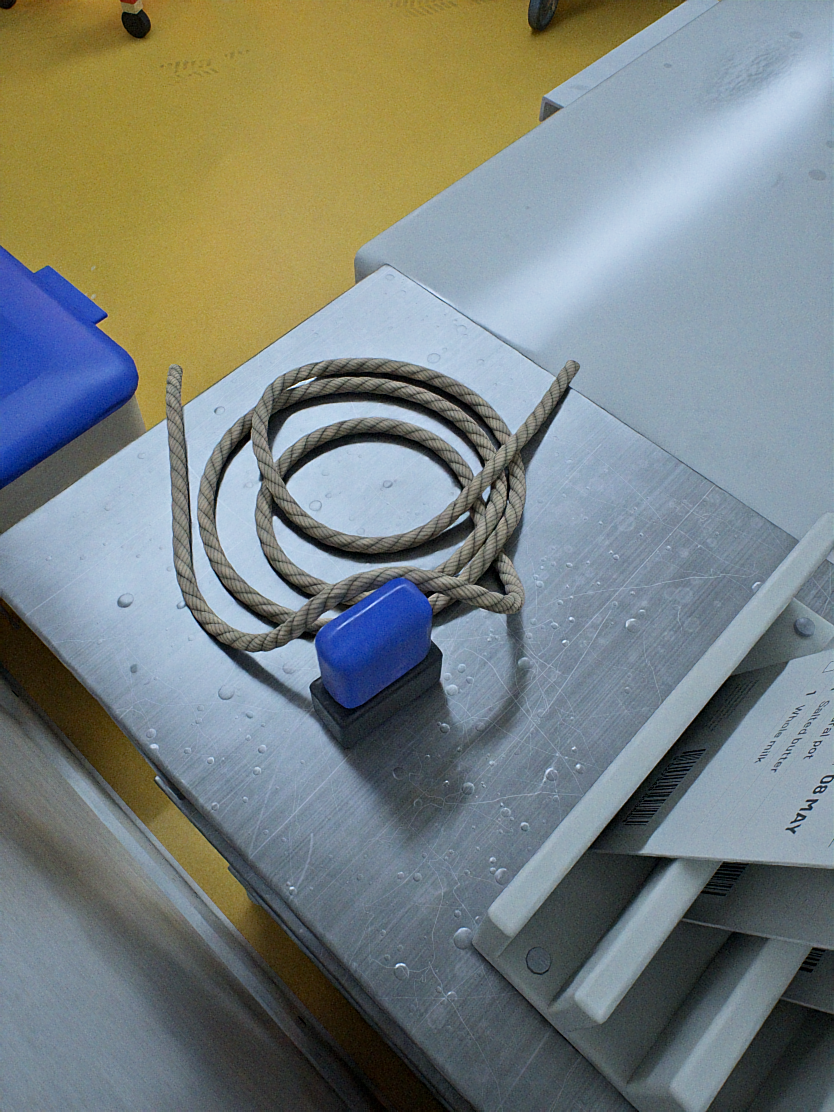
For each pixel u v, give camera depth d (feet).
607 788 1.002
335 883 1.179
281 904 2.334
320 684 1.219
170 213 6.309
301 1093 2.126
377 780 1.251
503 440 1.536
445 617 1.385
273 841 1.205
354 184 6.506
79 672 1.329
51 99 6.985
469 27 7.609
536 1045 1.085
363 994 2.228
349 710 1.200
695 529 1.477
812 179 2.216
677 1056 0.910
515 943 1.108
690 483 1.526
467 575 1.374
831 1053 0.920
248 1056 1.816
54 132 6.769
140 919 2.054
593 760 1.271
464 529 1.470
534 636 1.371
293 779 1.250
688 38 2.536
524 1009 1.105
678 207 2.153
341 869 1.188
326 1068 3.141
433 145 6.758
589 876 1.151
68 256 6.064
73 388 3.082
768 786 0.927
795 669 1.128
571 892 1.140
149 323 5.751
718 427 1.801
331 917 1.157
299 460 1.538
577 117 2.334
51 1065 0.720
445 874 1.187
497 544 1.393
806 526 1.680
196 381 5.502
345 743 1.248
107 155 6.635
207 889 3.964
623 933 0.927
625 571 1.433
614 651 1.360
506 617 1.387
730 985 0.929
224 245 6.145
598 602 1.403
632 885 1.146
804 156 2.264
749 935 1.016
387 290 1.757
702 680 1.072
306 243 6.169
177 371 1.659
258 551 1.442
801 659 1.140
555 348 1.906
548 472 1.533
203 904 3.870
